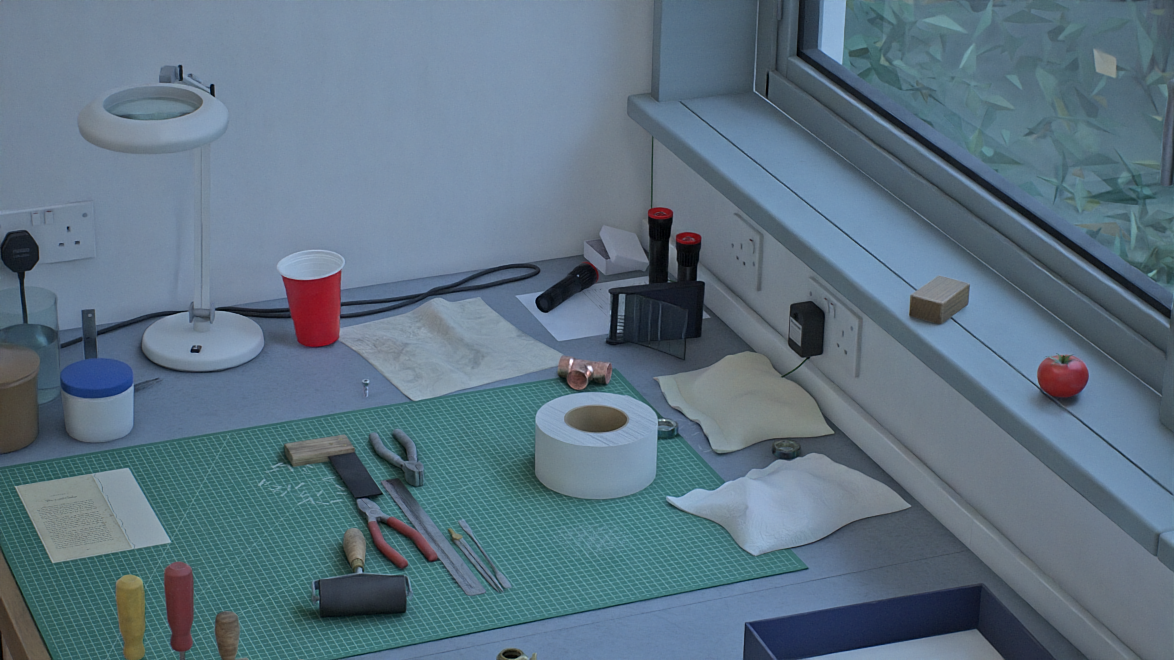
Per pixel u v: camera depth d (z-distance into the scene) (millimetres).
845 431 3839
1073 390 3324
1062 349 3470
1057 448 3232
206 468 3711
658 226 4211
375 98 4145
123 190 4050
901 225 3815
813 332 3865
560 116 4273
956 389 3430
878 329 3743
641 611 3408
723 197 4142
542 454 3675
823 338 3876
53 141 3981
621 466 3644
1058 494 3371
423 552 3509
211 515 3596
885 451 3737
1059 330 3520
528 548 3535
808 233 3784
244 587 3435
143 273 4112
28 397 3730
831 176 3971
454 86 4186
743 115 4183
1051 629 3388
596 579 3469
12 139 3957
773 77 4211
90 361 3814
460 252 4299
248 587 3435
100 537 3538
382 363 4012
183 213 4100
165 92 3661
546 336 4107
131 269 4103
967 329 3518
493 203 4288
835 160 4026
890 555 3543
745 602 3432
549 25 4207
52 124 3971
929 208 3822
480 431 3823
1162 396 3281
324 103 4117
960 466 3587
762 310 4072
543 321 4153
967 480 3575
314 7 4053
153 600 3403
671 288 4064
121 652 3295
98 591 3419
